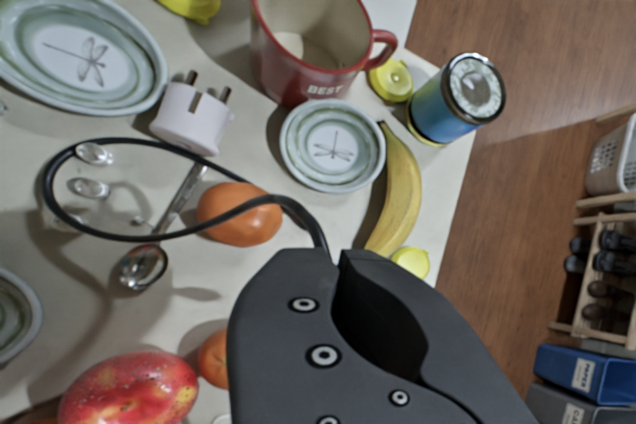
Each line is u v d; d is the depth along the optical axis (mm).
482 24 1482
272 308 91
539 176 1718
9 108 249
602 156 1903
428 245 423
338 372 79
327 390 74
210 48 300
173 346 304
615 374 1750
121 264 275
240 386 69
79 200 268
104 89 264
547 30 1668
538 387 1746
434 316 106
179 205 291
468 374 90
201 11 287
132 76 271
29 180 255
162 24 284
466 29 1445
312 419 68
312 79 271
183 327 306
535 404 1723
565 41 1733
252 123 320
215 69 303
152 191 288
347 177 356
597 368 1489
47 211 260
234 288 323
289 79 278
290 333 84
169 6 279
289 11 296
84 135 267
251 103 318
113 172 276
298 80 276
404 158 362
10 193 251
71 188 265
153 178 288
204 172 303
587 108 1854
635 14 1986
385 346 123
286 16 301
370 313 124
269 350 78
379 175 385
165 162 291
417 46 1343
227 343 78
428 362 90
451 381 87
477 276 1576
